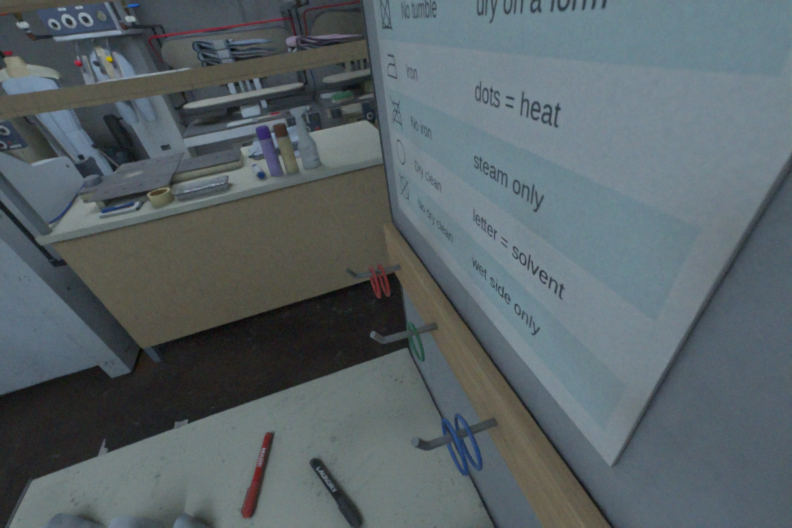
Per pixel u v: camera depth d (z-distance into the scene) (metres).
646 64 0.123
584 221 0.170
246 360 2.018
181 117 4.015
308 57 1.484
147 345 1.995
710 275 0.122
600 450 0.212
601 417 0.201
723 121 0.107
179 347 2.170
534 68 0.173
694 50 0.109
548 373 0.243
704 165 0.114
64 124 3.100
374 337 0.404
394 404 0.687
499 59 0.196
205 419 0.712
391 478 0.580
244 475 0.614
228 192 1.682
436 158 0.321
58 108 1.330
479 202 0.267
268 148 1.683
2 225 1.498
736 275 0.119
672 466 0.169
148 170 1.955
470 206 0.284
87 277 1.691
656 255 0.139
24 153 3.086
